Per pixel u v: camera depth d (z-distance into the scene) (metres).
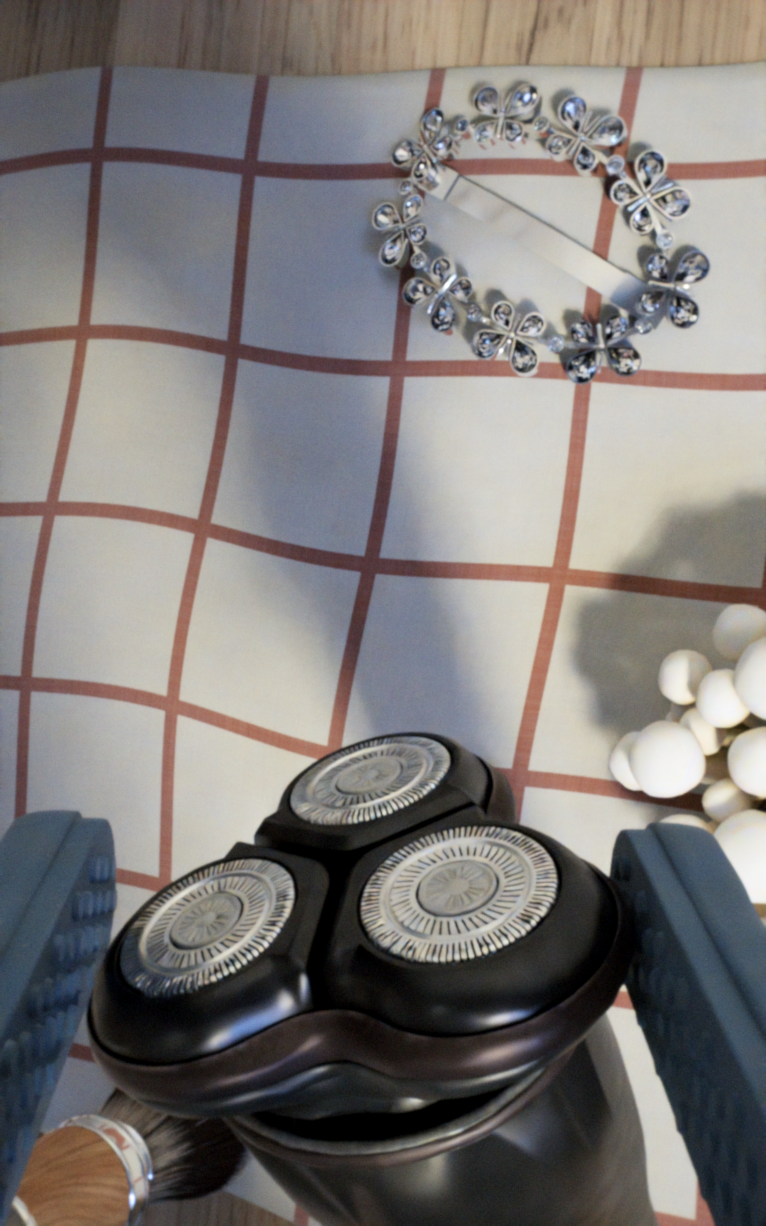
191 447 0.402
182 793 0.401
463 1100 0.146
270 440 0.391
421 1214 0.140
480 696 0.365
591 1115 0.143
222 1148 0.368
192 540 0.401
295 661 0.387
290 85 0.391
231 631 0.395
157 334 0.407
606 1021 0.149
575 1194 0.147
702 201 0.344
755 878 0.263
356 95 0.382
